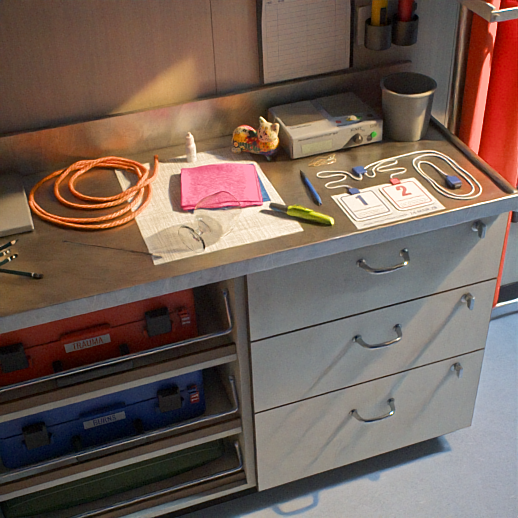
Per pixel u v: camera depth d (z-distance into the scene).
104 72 1.778
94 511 1.895
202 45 1.817
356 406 1.947
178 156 1.872
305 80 1.932
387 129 1.896
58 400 1.672
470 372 2.018
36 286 1.516
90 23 1.708
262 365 1.761
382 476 2.137
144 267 1.551
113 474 1.936
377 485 2.116
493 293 1.877
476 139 1.900
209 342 1.794
